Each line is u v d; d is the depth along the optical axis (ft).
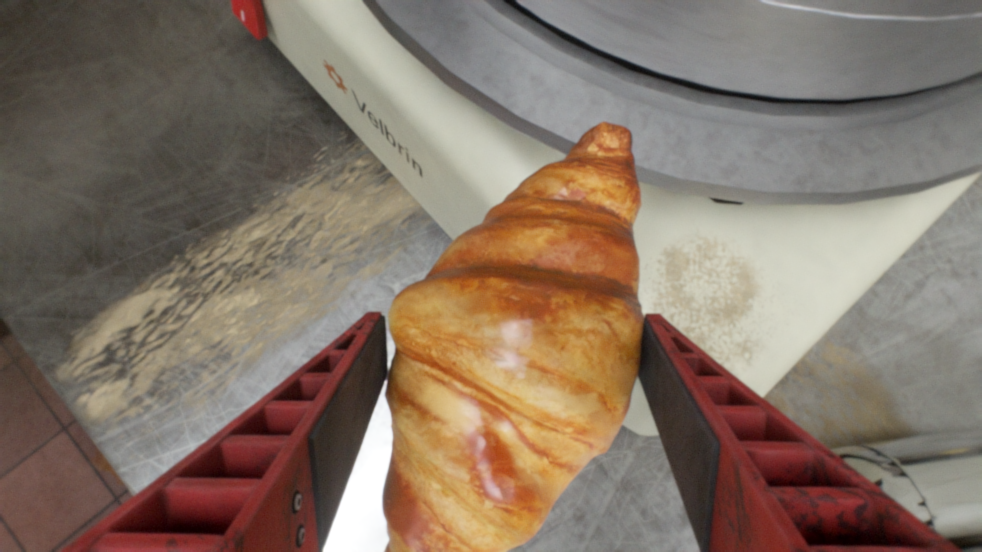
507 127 0.824
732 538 0.345
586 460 0.556
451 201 0.972
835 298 0.803
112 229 1.210
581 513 1.133
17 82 1.273
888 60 0.624
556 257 0.529
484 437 0.507
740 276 0.791
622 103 0.720
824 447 0.352
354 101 1.027
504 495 0.506
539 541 1.117
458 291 0.513
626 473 1.156
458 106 0.834
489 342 0.496
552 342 0.491
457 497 0.511
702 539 0.387
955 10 0.557
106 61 1.296
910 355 1.246
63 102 1.268
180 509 0.324
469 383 0.509
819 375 1.221
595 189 0.563
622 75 0.699
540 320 0.491
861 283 0.818
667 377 0.476
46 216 1.208
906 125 0.736
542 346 0.490
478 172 0.835
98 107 1.270
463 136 0.832
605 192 0.564
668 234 0.800
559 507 1.134
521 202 0.572
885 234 0.826
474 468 0.504
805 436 0.363
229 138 1.271
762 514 0.304
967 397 1.232
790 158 0.716
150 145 1.257
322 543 0.395
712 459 0.368
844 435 1.195
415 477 0.530
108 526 0.290
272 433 0.409
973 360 1.251
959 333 1.264
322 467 0.390
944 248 1.308
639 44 0.657
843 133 0.728
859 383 1.222
